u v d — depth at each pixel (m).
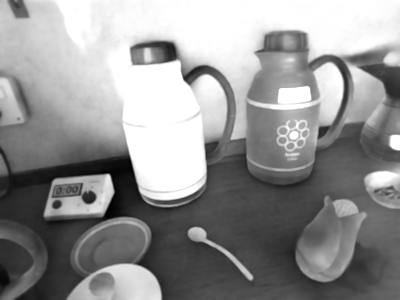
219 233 0.385
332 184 0.472
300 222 0.392
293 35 0.391
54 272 0.341
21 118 0.483
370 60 0.593
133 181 0.535
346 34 0.556
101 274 0.224
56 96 0.506
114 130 0.557
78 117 0.532
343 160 0.545
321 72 0.585
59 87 0.500
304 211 0.414
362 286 0.289
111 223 0.402
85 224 0.426
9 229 0.243
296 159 0.453
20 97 0.485
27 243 0.252
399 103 0.485
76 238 0.398
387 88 0.490
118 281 0.244
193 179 0.439
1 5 0.431
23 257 0.369
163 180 0.419
